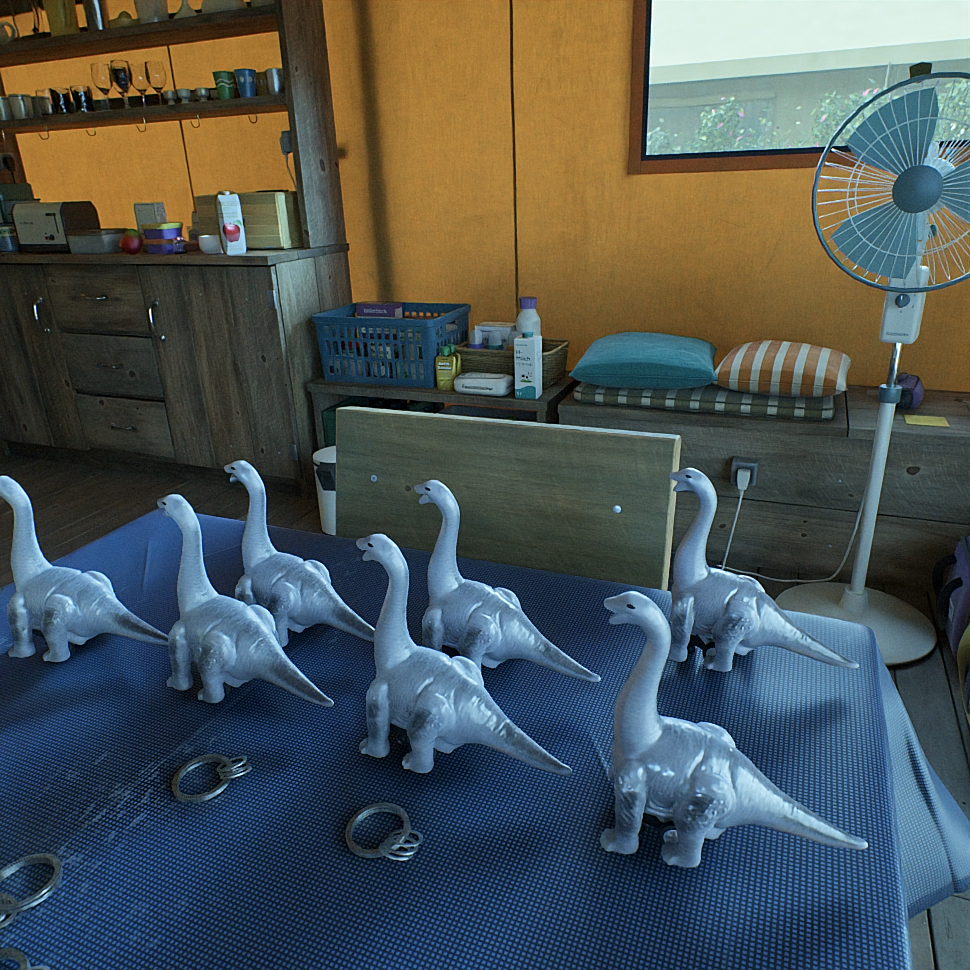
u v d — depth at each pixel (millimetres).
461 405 2923
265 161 2976
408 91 2661
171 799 442
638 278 2585
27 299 3015
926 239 1579
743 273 2442
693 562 527
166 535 778
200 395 2842
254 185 3041
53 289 2940
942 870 599
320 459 2456
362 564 704
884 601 1994
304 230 2682
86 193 3392
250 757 473
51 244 2910
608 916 362
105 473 3208
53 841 417
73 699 534
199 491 2976
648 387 2198
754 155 2320
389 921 364
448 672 446
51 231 2883
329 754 473
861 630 575
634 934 353
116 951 355
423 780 449
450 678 443
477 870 389
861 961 335
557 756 464
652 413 2192
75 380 3076
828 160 2252
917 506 2018
